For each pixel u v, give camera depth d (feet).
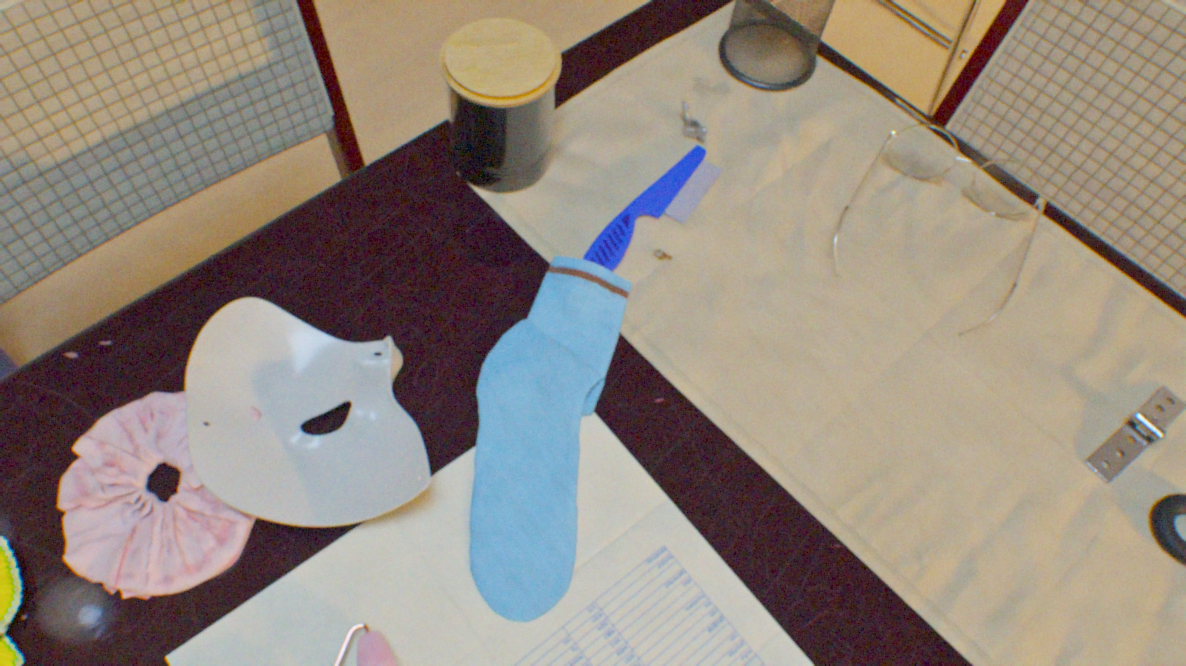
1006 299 2.085
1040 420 2.016
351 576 1.744
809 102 2.488
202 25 2.470
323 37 2.795
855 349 2.083
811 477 1.910
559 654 1.693
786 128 2.414
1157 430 1.952
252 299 1.936
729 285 2.156
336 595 1.723
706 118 2.437
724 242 2.221
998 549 1.853
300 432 1.868
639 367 2.026
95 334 1.983
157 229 4.436
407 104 4.975
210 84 2.592
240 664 1.649
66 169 2.456
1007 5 2.751
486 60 2.017
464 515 1.821
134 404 1.892
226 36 2.534
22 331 4.098
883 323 2.126
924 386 2.044
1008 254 2.258
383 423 1.856
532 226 2.210
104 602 1.691
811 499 1.884
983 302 2.173
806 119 2.436
